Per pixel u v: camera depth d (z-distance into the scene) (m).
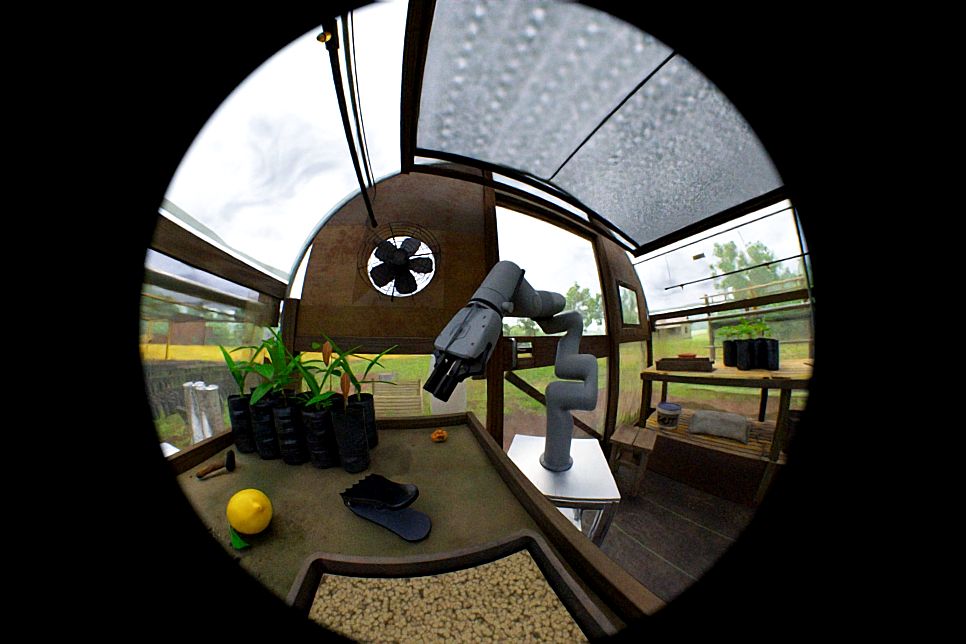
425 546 0.119
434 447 0.375
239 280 0.259
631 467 0.644
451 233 0.771
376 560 0.065
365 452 0.263
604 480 0.329
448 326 0.312
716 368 0.562
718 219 0.464
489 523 0.163
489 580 0.064
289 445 0.193
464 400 2.099
